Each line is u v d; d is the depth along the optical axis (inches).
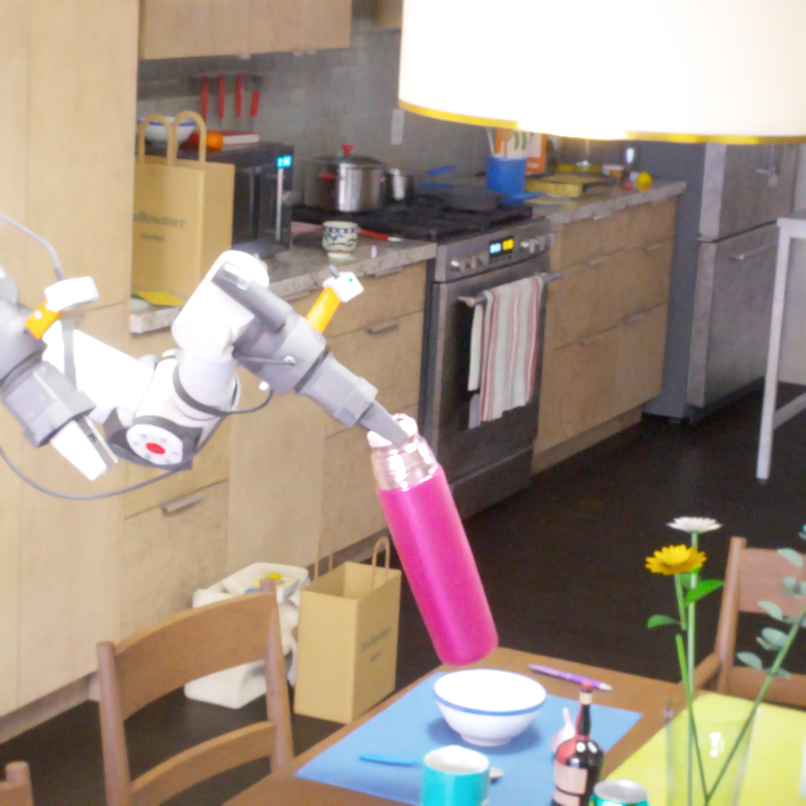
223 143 217.20
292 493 222.87
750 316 334.36
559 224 273.82
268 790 105.80
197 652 121.03
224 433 208.84
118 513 194.09
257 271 99.77
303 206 257.76
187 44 213.36
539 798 106.54
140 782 116.24
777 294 285.53
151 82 231.72
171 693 201.88
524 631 225.10
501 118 78.92
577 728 104.36
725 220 316.34
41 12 173.13
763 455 290.20
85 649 192.53
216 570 211.34
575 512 271.64
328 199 251.41
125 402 107.13
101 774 182.35
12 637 182.23
